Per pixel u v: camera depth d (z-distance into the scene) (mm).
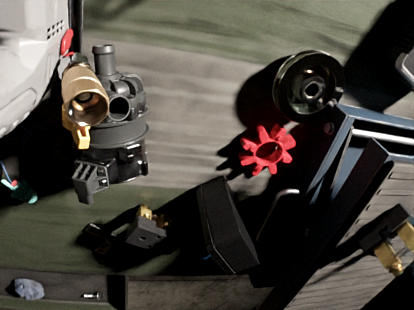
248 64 317
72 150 346
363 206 298
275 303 450
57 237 439
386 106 383
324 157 370
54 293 629
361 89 359
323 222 357
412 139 397
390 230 315
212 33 290
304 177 412
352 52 326
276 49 311
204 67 311
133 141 269
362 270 396
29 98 183
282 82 306
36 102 199
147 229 366
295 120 339
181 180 404
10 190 368
